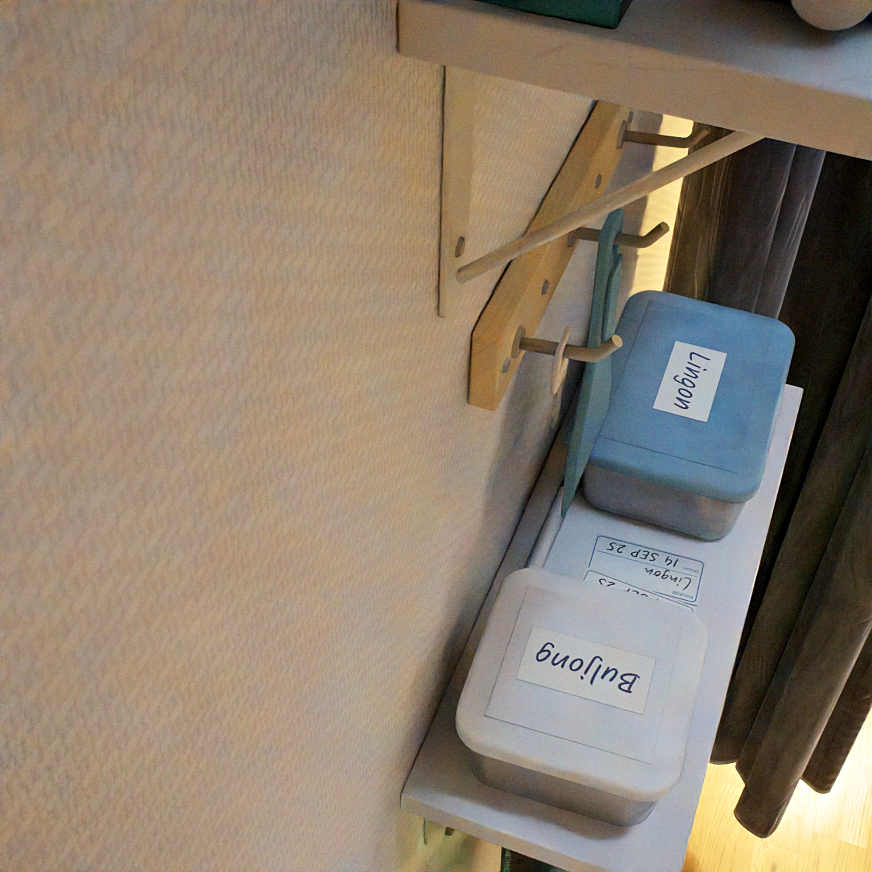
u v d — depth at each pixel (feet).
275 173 0.957
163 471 0.915
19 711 0.810
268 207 0.962
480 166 1.525
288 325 1.070
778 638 4.384
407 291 1.378
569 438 2.516
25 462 0.734
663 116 3.005
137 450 0.866
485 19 1.076
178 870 1.188
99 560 0.858
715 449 2.467
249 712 1.260
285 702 1.370
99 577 0.865
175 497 0.947
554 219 1.890
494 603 2.209
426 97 1.254
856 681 4.482
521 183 1.762
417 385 1.529
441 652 2.178
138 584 0.928
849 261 3.437
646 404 2.548
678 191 3.814
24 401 0.715
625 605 2.207
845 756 4.787
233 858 1.346
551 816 2.146
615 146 2.163
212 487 1.010
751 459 2.455
